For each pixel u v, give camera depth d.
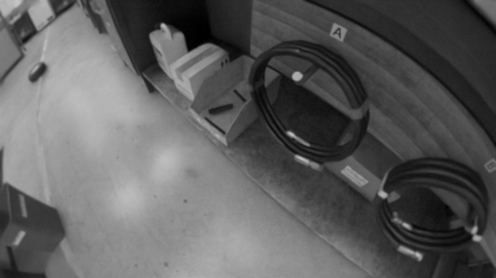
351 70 0.241
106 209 0.745
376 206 0.308
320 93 0.340
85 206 0.734
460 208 0.205
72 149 0.896
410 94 0.207
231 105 0.828
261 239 0.739
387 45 0.193
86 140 0.936
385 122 0.269
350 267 0.664
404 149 0.266
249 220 0.780
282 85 0.940
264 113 0.441
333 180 0.692
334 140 0.785
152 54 0.977
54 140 0.917
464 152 0.169
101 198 0.770
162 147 0.941
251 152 0.743
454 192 0.156
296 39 0.296
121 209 0.757
